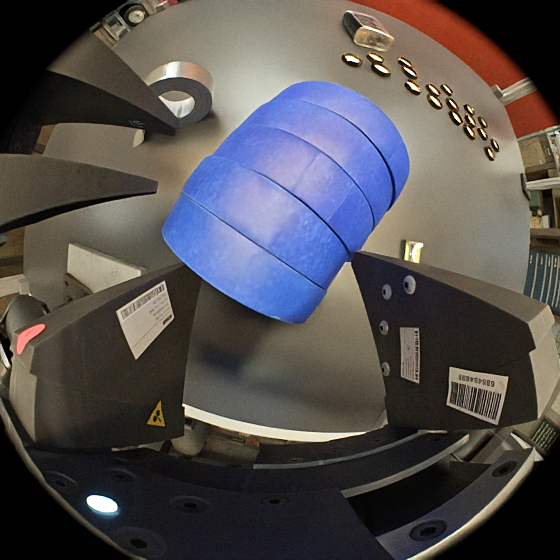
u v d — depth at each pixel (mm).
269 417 224
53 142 128
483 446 68
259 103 163
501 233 192
